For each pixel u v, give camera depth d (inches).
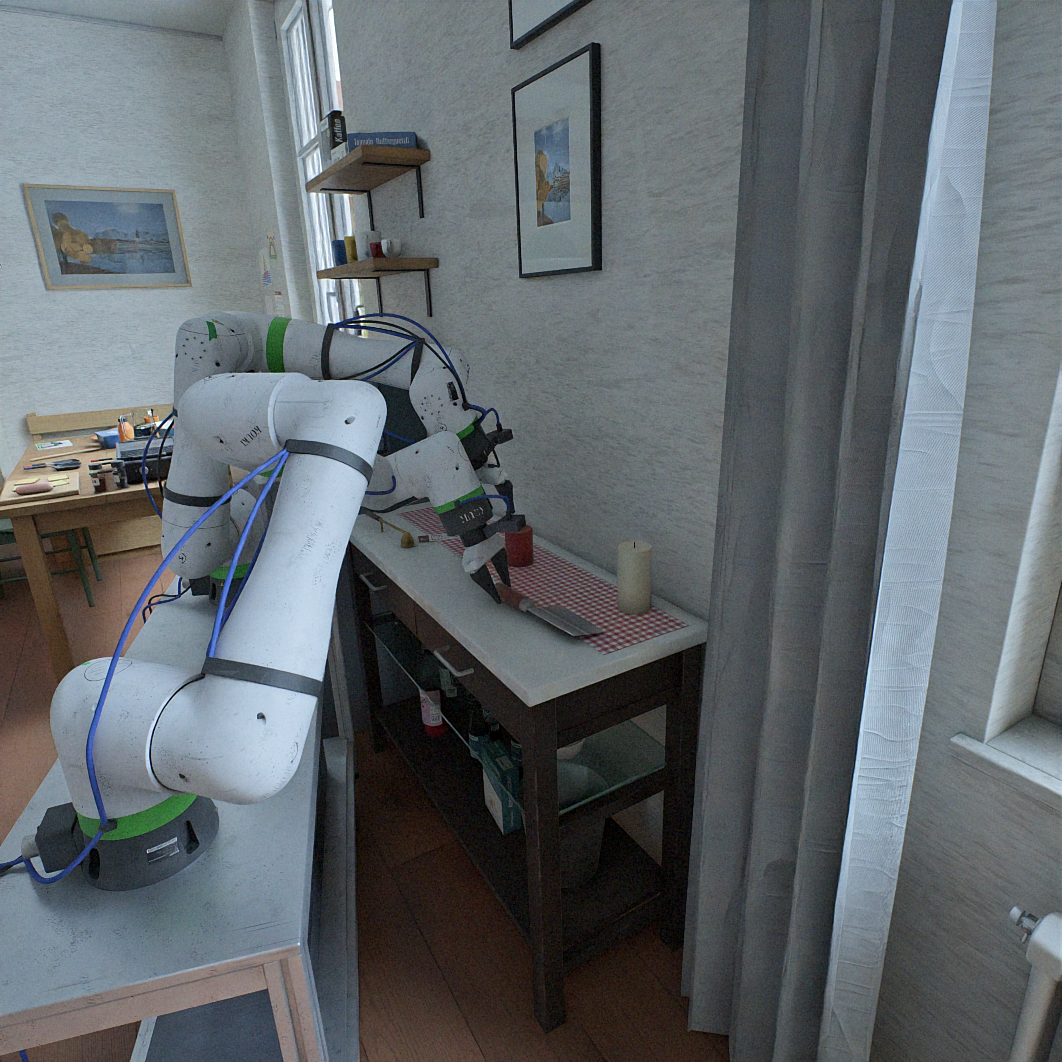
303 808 35.85
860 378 29.72
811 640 35.90
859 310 28.69
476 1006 53.86
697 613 51.29
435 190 75.87
